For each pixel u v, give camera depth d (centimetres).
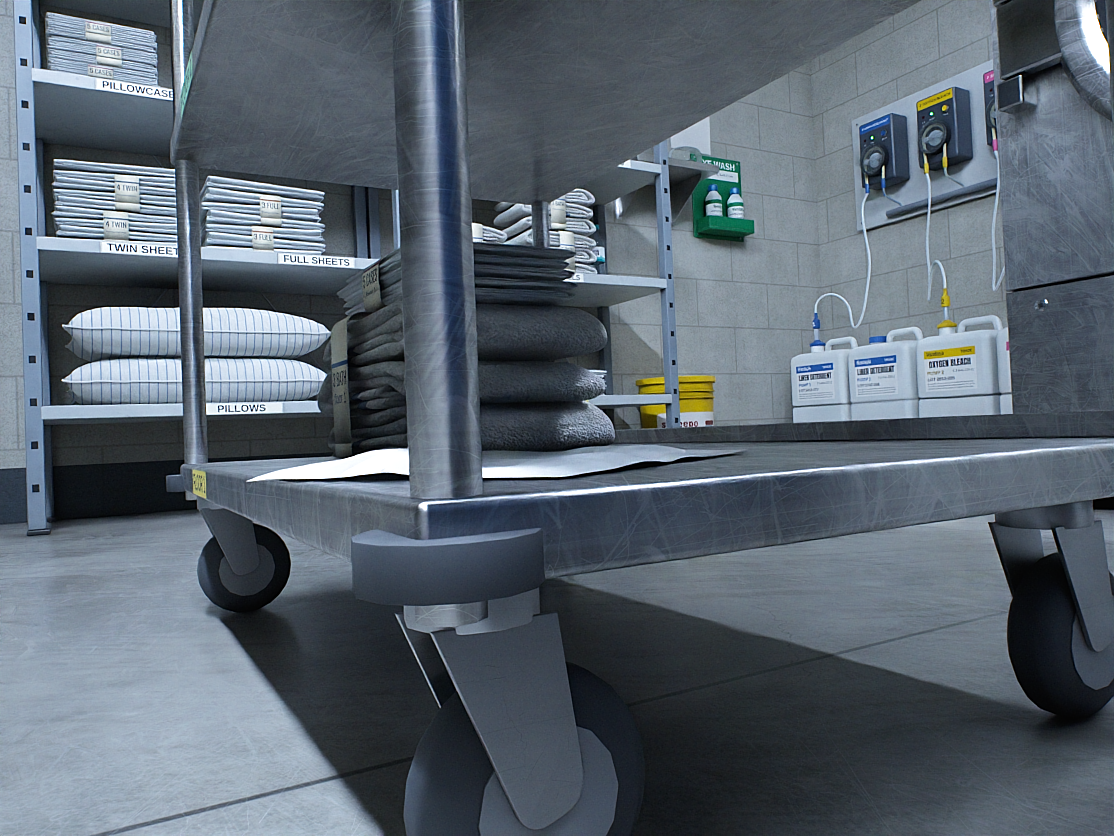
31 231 190.4
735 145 361.3
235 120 82.9
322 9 62.3
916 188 336.1
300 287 251.9
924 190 332.9
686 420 301.4
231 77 73.2
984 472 38.9
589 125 88.4
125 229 204.9
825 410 342.4
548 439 75.6
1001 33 156.2
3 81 227.6
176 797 44.2
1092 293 147.9
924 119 320.9
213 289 249.1
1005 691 55.3
